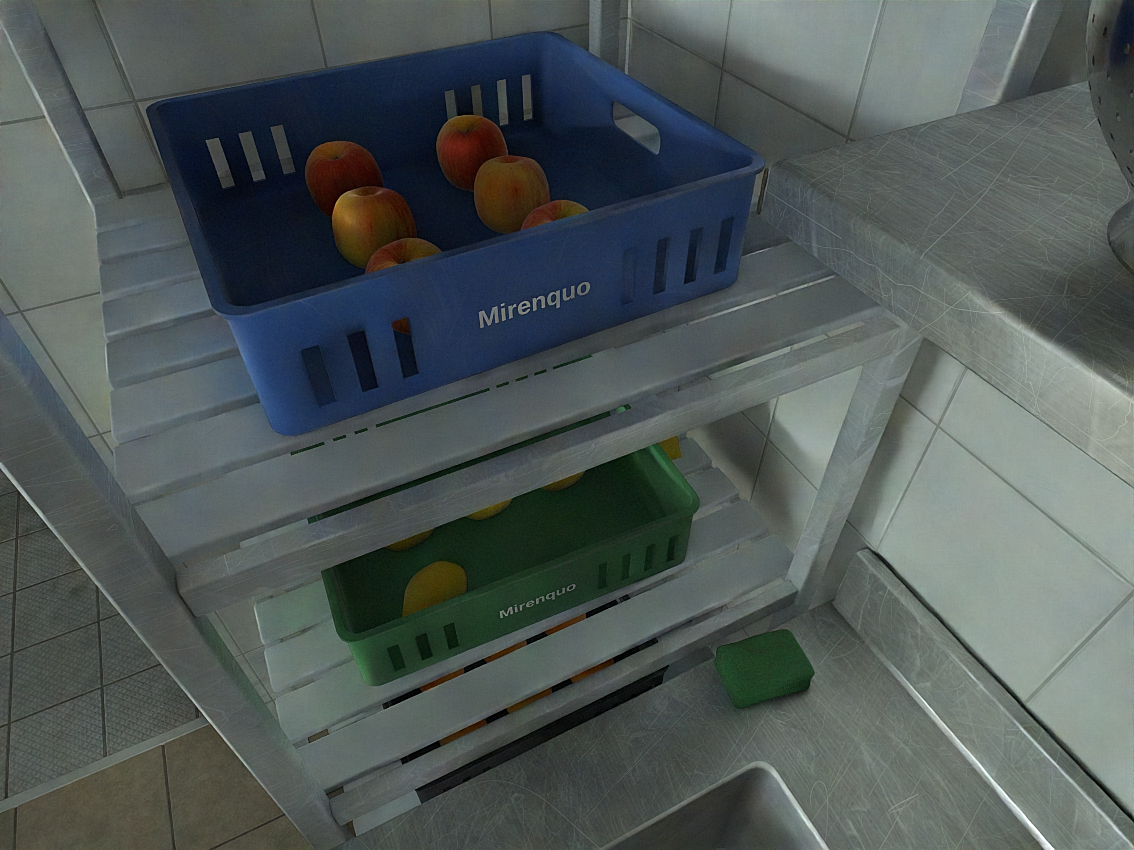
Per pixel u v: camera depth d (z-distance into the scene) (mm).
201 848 1528
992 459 650
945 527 728
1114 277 304
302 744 756
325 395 531
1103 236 327
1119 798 644
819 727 793
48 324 863
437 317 500
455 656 813
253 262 658
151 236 703
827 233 362
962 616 746
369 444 504
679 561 884
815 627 878
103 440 989
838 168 377
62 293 848
